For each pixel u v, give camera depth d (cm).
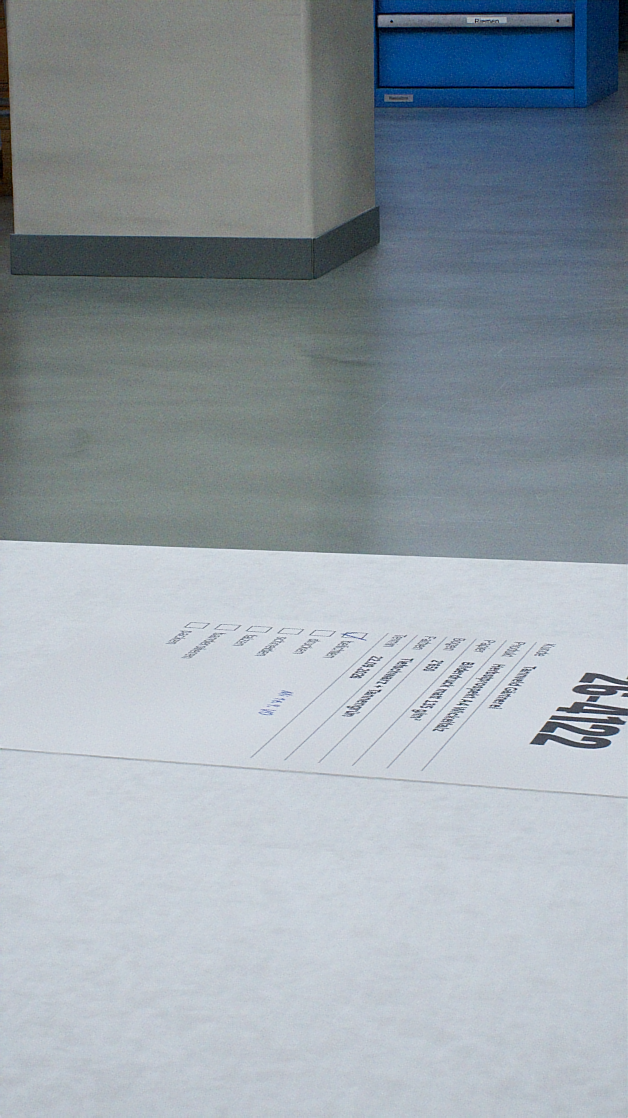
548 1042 49.2
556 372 328.5
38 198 417.7
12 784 72.1
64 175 416.0
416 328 363.4
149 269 415.7
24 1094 47.4
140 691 80.1
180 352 346.8
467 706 78.2
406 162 589.7
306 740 75.3
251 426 297.6
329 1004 51.0
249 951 53.7
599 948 53.6
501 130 666.3
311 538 245.2
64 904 56.3
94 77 411.7
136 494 264.4
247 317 375.0
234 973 52.6
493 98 737.0
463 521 251.1
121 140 412.9
